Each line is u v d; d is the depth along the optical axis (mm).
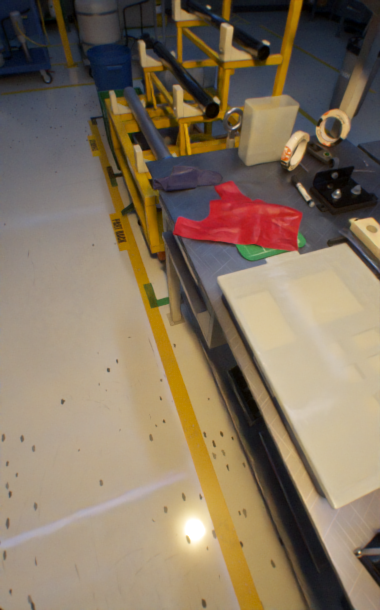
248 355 580
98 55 2569
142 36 3599
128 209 1985
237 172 946
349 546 412
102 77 2472
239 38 1224
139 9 3583
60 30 3609
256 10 6031
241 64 1229
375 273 713
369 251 756
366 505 441
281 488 1037
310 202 846
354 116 3250
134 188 1883
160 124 1795
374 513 435
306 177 941
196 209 832
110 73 2443
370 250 757
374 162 1008
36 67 3356
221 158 992
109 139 2576
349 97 990
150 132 1501
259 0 5910
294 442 480
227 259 725
